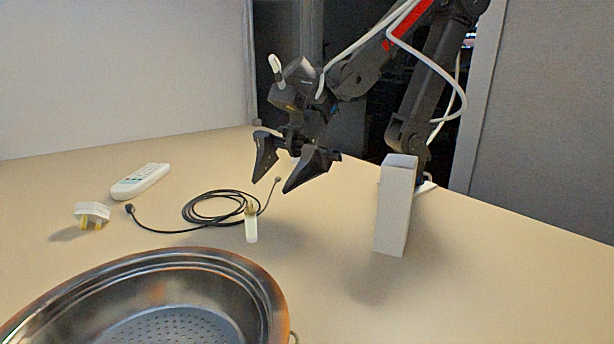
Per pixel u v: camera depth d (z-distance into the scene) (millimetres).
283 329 268
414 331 333
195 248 377
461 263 441
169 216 561
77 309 312
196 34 1053
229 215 551
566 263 441
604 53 739
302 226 533
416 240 495
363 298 378
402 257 454
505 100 930
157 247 472
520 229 527
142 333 325
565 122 828
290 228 527
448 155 3510
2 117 816
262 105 2032
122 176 738
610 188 785
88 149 938
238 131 1159
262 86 1981
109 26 901
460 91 495
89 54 892
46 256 448
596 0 729
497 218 562
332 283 402
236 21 1123
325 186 691
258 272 337
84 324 316
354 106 1995
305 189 676
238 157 876
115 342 314
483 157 1017
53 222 538
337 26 3568
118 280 342
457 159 1073
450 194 657
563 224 882
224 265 360
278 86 469
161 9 969
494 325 340
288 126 525
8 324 268
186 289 367
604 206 802
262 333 278
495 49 908
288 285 398
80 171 767
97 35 890
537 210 927
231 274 352
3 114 816
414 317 351
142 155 887
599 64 751
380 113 4027
